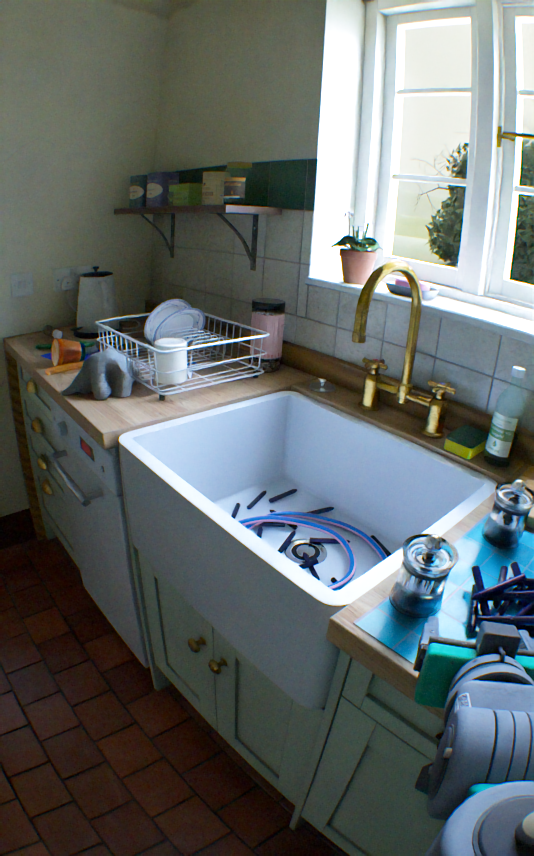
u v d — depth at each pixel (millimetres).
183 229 1688
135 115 1583
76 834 834
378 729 582
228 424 1118
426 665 328
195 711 1289
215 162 1464
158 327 1280
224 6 1211
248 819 960
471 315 961
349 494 1146
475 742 189
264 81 1204
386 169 1247
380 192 1288
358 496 1126
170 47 1480
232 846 877
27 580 1720
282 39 1100
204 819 948
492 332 948
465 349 1009
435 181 1155
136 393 1143
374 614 543
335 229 1301
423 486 980
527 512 642
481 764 179
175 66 1488
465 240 1140
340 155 1207
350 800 703
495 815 133
